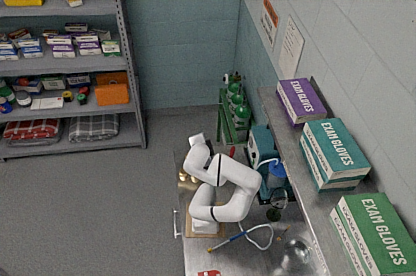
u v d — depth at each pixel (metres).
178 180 1.819
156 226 2.602
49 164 2.960
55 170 2.920
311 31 1.464
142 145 3.066
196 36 2.796
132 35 2.705
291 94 1.356
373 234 0.895
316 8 1.404
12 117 2.609
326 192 1.130
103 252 2.460
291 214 1.706
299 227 1.661
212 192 1.453
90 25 2.597
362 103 1.140
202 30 2.763
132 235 2.549
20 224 2.589
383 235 0.895
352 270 0.961
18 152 2.913
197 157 1.262
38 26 2.550
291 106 1.311
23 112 2.641
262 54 2.186
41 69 2.335
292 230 1.649
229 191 1.783
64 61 2.399
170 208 2.708
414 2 0.888
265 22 2.049
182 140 3.191
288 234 1.634
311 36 1.473
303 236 1.631
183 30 2.738
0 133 3.178
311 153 1.153
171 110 3.370
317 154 1.110
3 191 2.773
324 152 1.074
